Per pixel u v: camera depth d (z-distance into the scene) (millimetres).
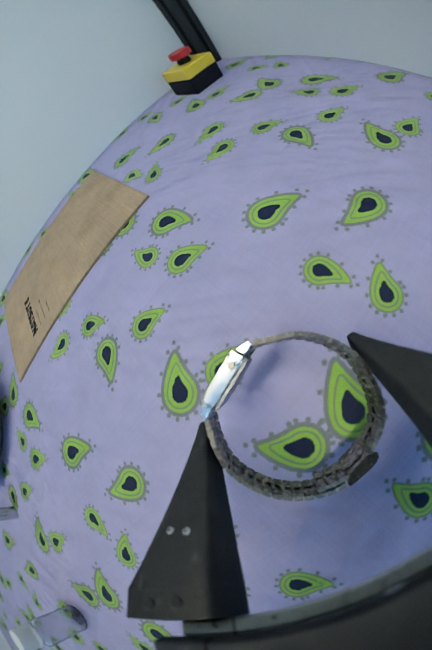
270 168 212
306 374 151
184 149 282
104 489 189
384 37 146
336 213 171
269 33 249
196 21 278
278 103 240
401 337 129
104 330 242
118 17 232
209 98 310
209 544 65
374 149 169
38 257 373
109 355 229
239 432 158
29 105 266
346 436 128
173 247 233
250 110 256
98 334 245
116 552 164
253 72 293
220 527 75
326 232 171
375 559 91
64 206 389
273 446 146
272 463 142
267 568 117
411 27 107
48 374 269
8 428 290
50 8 160
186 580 54
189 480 94
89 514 188
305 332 104
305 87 231
